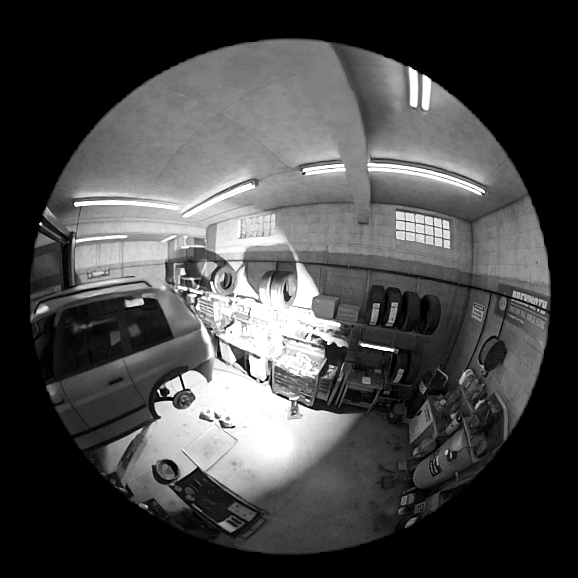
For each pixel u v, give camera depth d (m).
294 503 0.665
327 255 2.756
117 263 3.887
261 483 0.984
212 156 1.086
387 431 1.738
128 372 0.644
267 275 2.732
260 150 1.111
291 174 1.640
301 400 2.586
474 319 1.267
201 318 4.103
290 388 2.638
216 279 3.285
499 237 0.562
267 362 3.025
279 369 2.681
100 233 1.415
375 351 2.533
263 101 0.447
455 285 1.662
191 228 3.838
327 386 2.286
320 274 2.887
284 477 1.123
